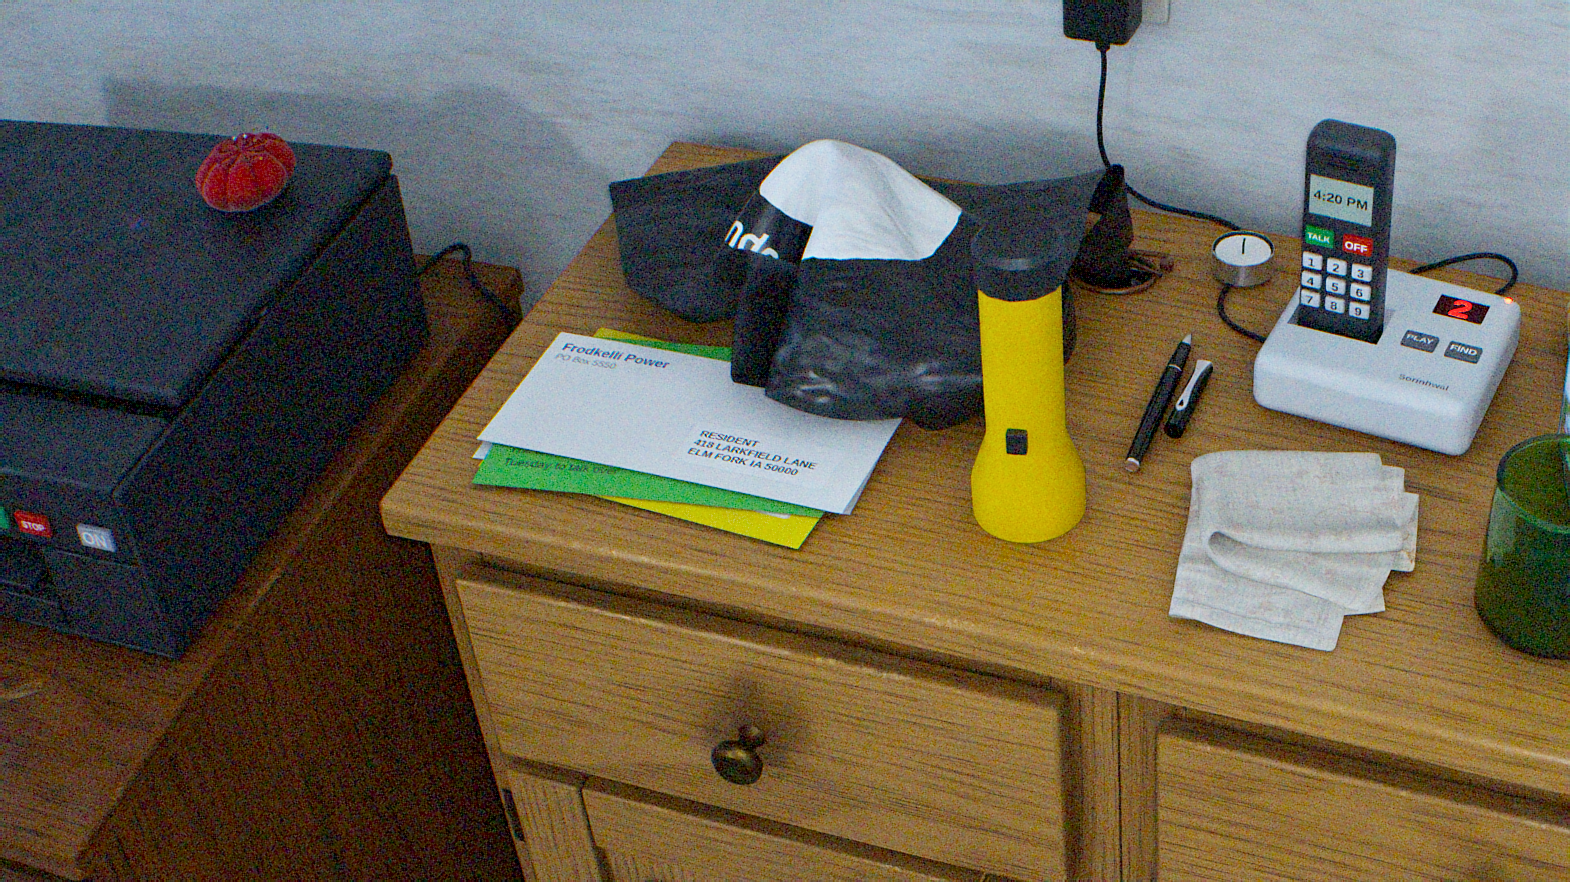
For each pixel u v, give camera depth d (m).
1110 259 1.442
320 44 1.608
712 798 1.455
